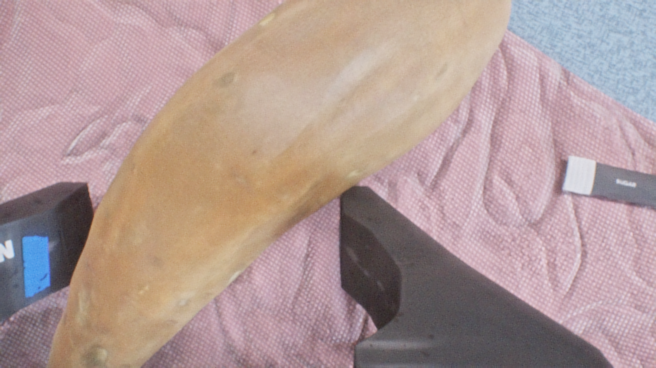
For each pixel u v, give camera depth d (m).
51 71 0.170
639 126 0.159
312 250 0.162
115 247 0.121
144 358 0.135
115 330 0.125
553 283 0.158
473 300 0.089
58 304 0.165
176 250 0.118
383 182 0.162
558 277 0.158
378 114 0.116
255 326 0.162
